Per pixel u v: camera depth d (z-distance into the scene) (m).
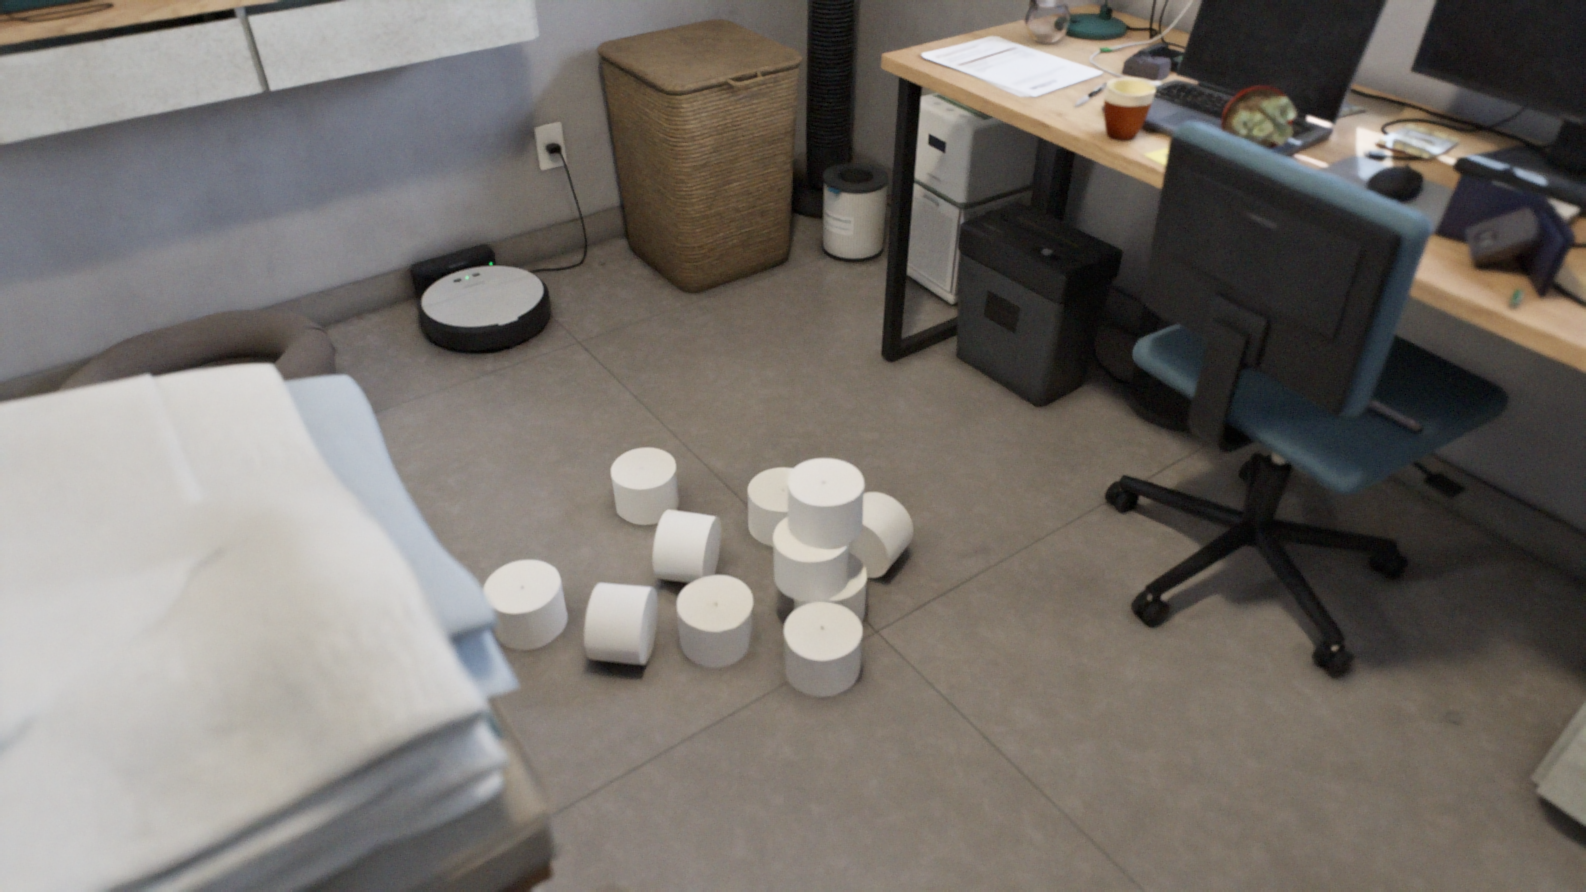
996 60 2.138
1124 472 2.288
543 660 1.873
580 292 2.896
